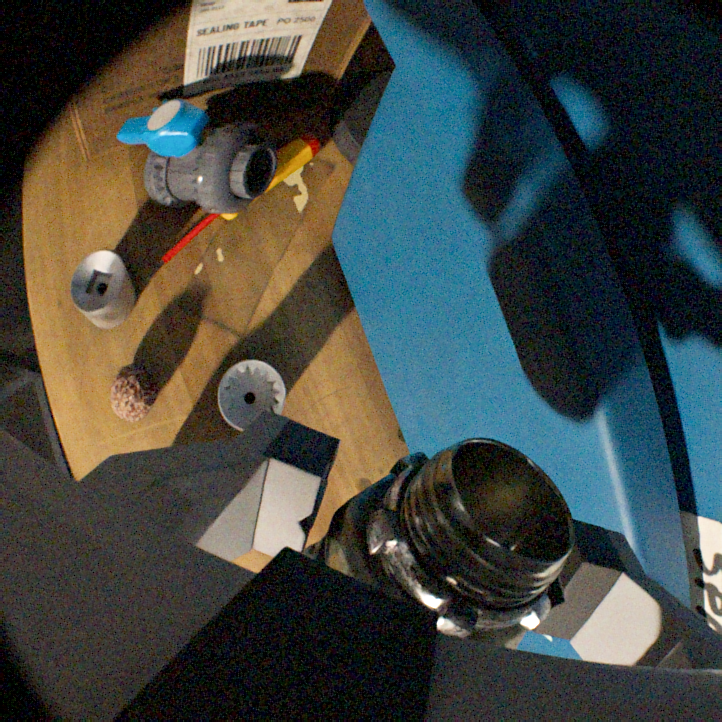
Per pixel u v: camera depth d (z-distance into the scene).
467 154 0.109
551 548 0.068
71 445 0.250
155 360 0.285
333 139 0.346
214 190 0.236
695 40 0.061
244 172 0.237
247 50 0.215
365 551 0.065
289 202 0.331
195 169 0.227
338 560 0.064
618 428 0.110
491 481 0.077
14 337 0.791
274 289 0.328
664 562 0.120
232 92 0.261
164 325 0.288
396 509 0.063
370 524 0.062
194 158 0.228
